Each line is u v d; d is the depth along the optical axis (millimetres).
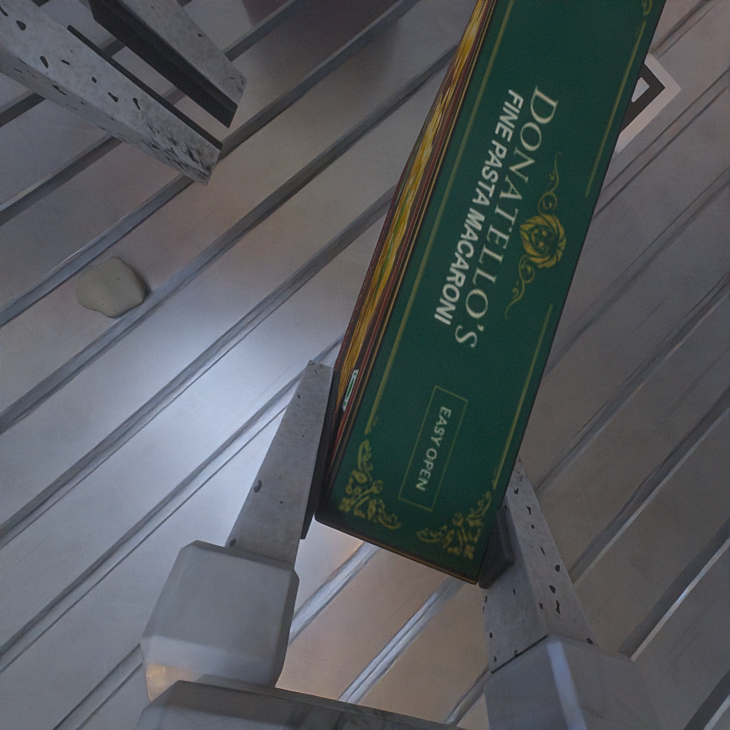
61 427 240
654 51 320
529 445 258
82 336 248
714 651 248
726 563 256
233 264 261
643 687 55
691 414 268
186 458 242
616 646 245
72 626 226
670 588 261
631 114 297
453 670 236
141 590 231
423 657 236
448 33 296
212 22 284
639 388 269
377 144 280
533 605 62
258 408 249
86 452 239
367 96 284
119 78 81
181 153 90
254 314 263
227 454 256
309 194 271
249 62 282
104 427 241
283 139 275
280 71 282
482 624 241
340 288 263
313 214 269
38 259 253
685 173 293
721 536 264
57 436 239
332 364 256
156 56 88
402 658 235
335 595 238
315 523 242
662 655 246
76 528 233
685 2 312
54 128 265
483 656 238
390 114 284
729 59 308
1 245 252
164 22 84
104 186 262
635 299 277
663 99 300
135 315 257
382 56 290
